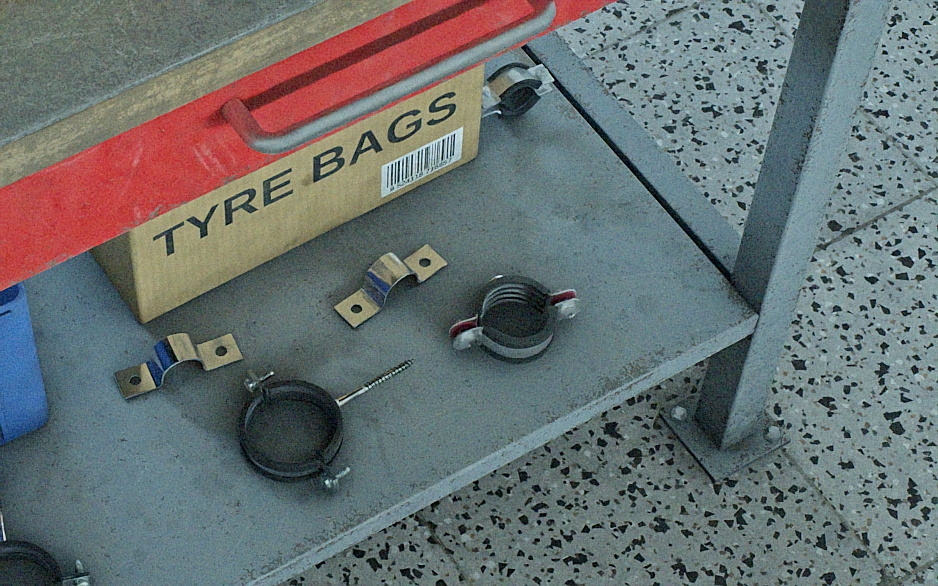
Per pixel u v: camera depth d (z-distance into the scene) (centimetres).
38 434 162.7
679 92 207.7
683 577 177.1
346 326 167.3
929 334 190.1
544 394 162.9
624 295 168.0
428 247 171.1
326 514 157.6
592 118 178.7
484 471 161.1
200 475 160.0
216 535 156.9
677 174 174.8
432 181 175.4
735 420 179.6
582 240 171.3
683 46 211.1
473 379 164.0
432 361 165.1
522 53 183.1
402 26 115.2
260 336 167.1
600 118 178.5
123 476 160.2
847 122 149.7
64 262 172.1
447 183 175.2
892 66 208.5
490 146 177.3
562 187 174.5
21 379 156.4
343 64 115.0
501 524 180.7
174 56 101.6
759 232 161.0
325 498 158.4
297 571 157.0
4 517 158.6
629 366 164.1
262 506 158.2
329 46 113.1
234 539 156.7
